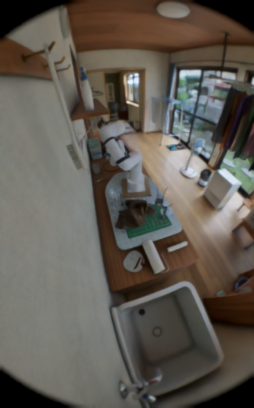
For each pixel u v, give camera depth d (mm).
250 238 1374
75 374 82
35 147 187
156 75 2521
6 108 104
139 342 527
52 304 128
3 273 77
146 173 1094
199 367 293
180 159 2656
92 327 208
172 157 2713
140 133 3759
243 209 1701
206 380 229
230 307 654
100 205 867
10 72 83
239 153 1147
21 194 134
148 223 721
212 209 1729
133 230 695
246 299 522
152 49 1968
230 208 1726
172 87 2558
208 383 205
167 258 619
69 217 302
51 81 286
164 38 1276
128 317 571
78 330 155
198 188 2030
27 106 158
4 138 107
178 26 796
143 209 694
